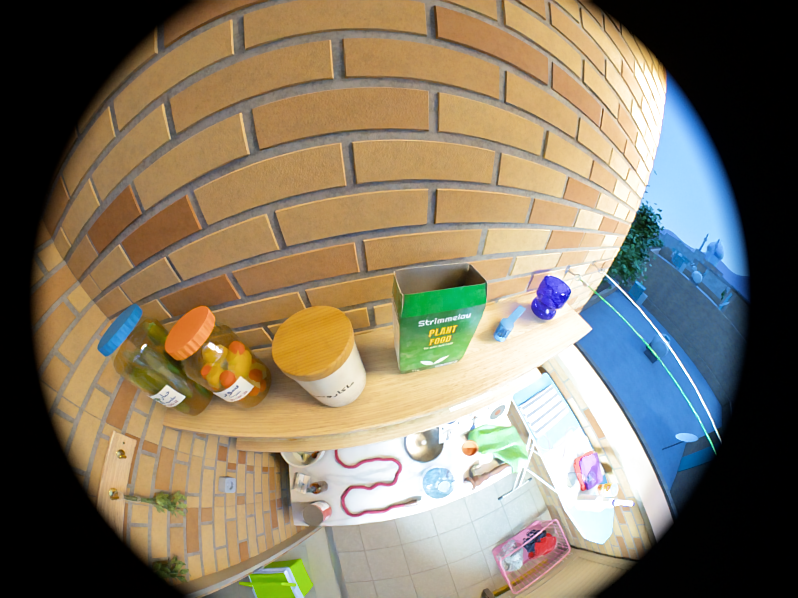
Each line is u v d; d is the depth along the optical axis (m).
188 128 0.079
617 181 0.229
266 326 0.314
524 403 0.768
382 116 0.146
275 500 0.533
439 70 0.109
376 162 0.184
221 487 0.306
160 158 0.080
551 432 0.614
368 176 0.194
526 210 0.267
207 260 0.195
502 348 0.336
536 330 0.359
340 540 0.662
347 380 0.229
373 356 0.346
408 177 0.204
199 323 0.163
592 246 0.397
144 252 0.134
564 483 0.389
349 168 0.184
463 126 0.164
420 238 0.270
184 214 0.141
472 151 0.189
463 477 0.565
